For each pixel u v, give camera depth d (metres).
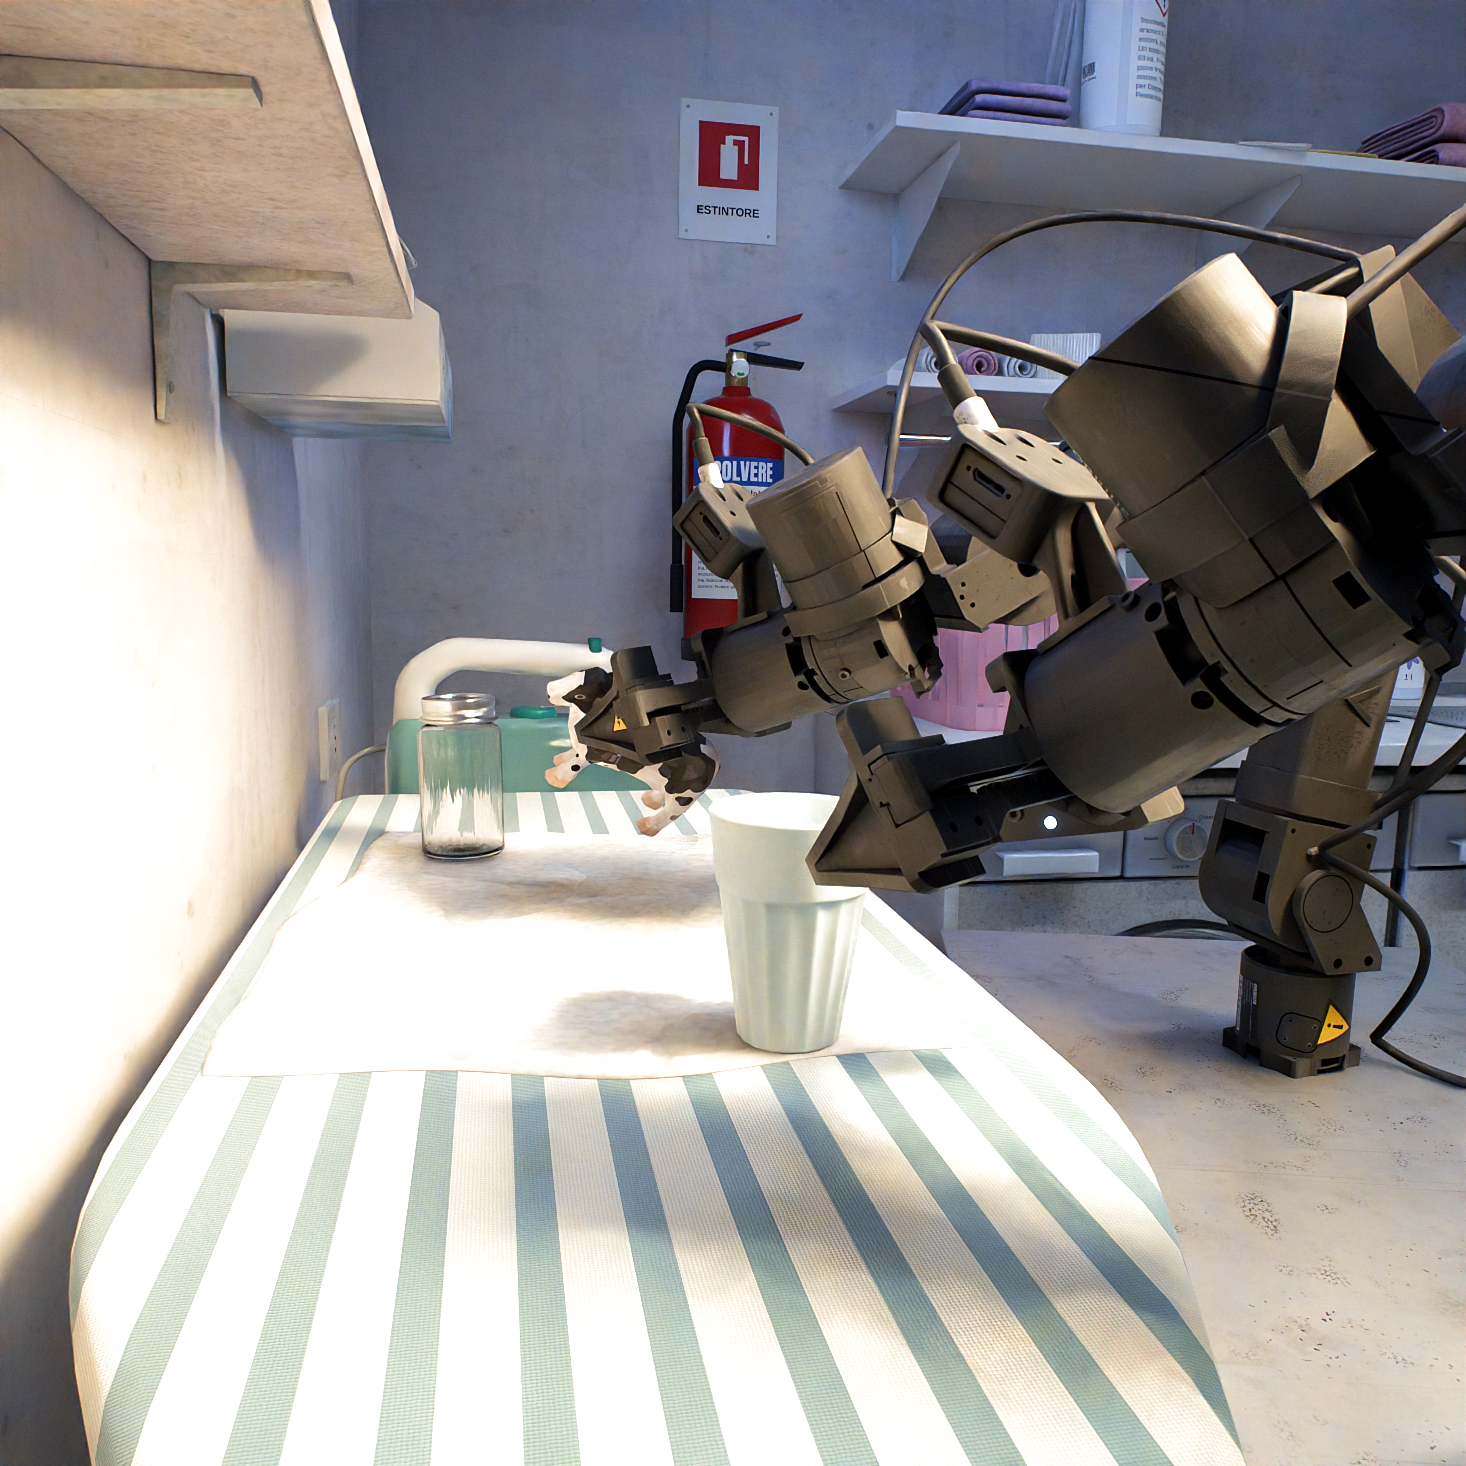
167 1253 0.341
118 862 0.594
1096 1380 0.295
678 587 1.786
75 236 0.538
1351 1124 0.622
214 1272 0.332
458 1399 0.284
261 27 0.363
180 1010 0.708
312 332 0.821
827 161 1.855
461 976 0.574
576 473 1.849
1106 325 1.979
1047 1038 0.730
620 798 1.022
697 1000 0.549
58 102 0.400
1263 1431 0.396
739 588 0.633
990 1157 0.407
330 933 0.634
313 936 0.629
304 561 1.185
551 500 1.847
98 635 0.567
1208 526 0.310
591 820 0.931
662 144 1.805
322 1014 0.522
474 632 1.852
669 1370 0.296
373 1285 0.328
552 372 1.821
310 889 0.720
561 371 1.823
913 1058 0.489
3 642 0.457
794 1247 0.351
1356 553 0.303
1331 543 0.301
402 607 1.827
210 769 0.788
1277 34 1.965
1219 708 0.334
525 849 0.831
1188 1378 0.296
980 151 1.683
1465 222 0.356
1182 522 0.315
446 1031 0.506
